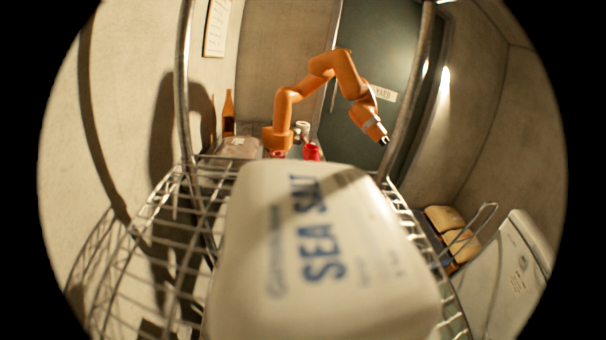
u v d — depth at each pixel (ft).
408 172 4.681
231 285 0.288
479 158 4.477
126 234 0.438
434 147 4.266
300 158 1.833
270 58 2.946
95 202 0.529
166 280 1.271
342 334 0.232
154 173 1.198
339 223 0.447
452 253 3.765
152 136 1.105
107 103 0.537
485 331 1.429
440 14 2.198
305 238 0.394
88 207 0.466
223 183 1.814
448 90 3.284
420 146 4.205
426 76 3.362
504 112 3.061
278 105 2.325
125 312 0.565
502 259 1.919
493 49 2.208
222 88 2.567
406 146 4.521
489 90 3.073
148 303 0.883
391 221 0.497
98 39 0.254
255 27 2.541
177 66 0.631
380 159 4.723
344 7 2.528
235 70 3.002
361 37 2.932
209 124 2.347
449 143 4.201
